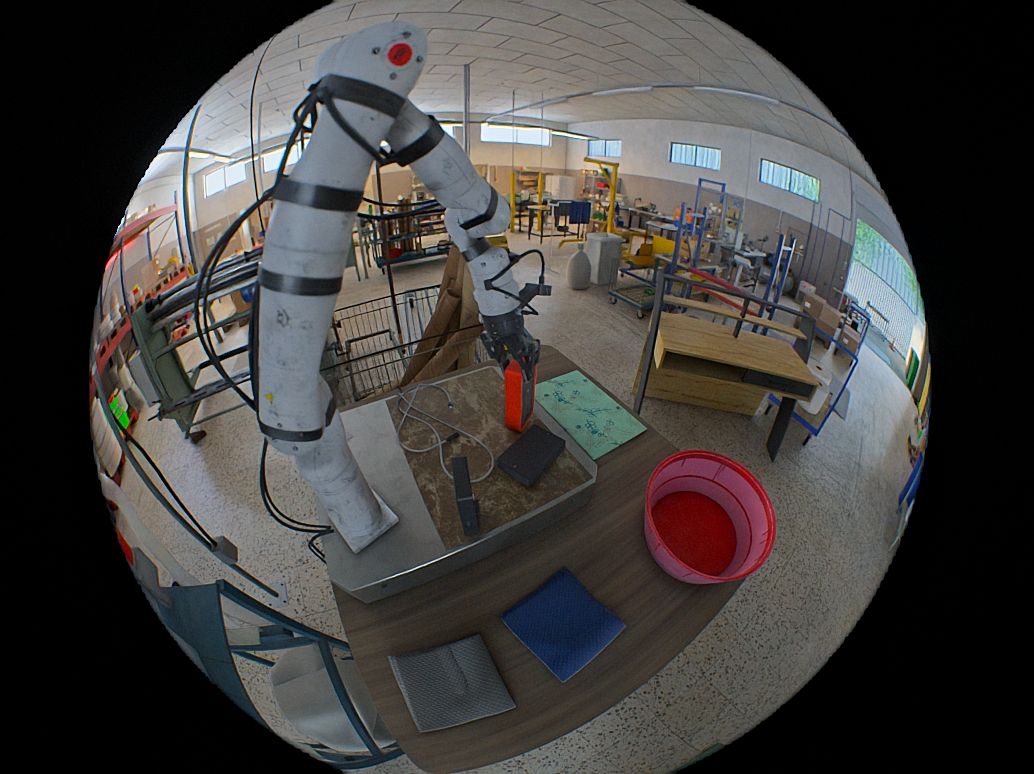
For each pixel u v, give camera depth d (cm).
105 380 148.3
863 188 208.4
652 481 62.3
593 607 50.1
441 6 148.9
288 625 53.0
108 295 132.4
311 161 17.7
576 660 41.0
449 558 50.9
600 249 419.3
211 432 194.6
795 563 113.0
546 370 116.2
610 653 42.8
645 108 576.3
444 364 150.8
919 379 187.2
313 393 31.1
